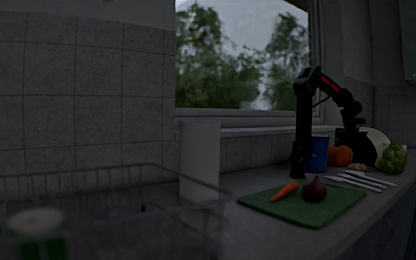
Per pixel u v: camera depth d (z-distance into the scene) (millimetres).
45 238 273
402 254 1345
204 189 685
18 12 614
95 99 777
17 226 303
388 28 1941
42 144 696
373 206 661
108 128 810
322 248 462
